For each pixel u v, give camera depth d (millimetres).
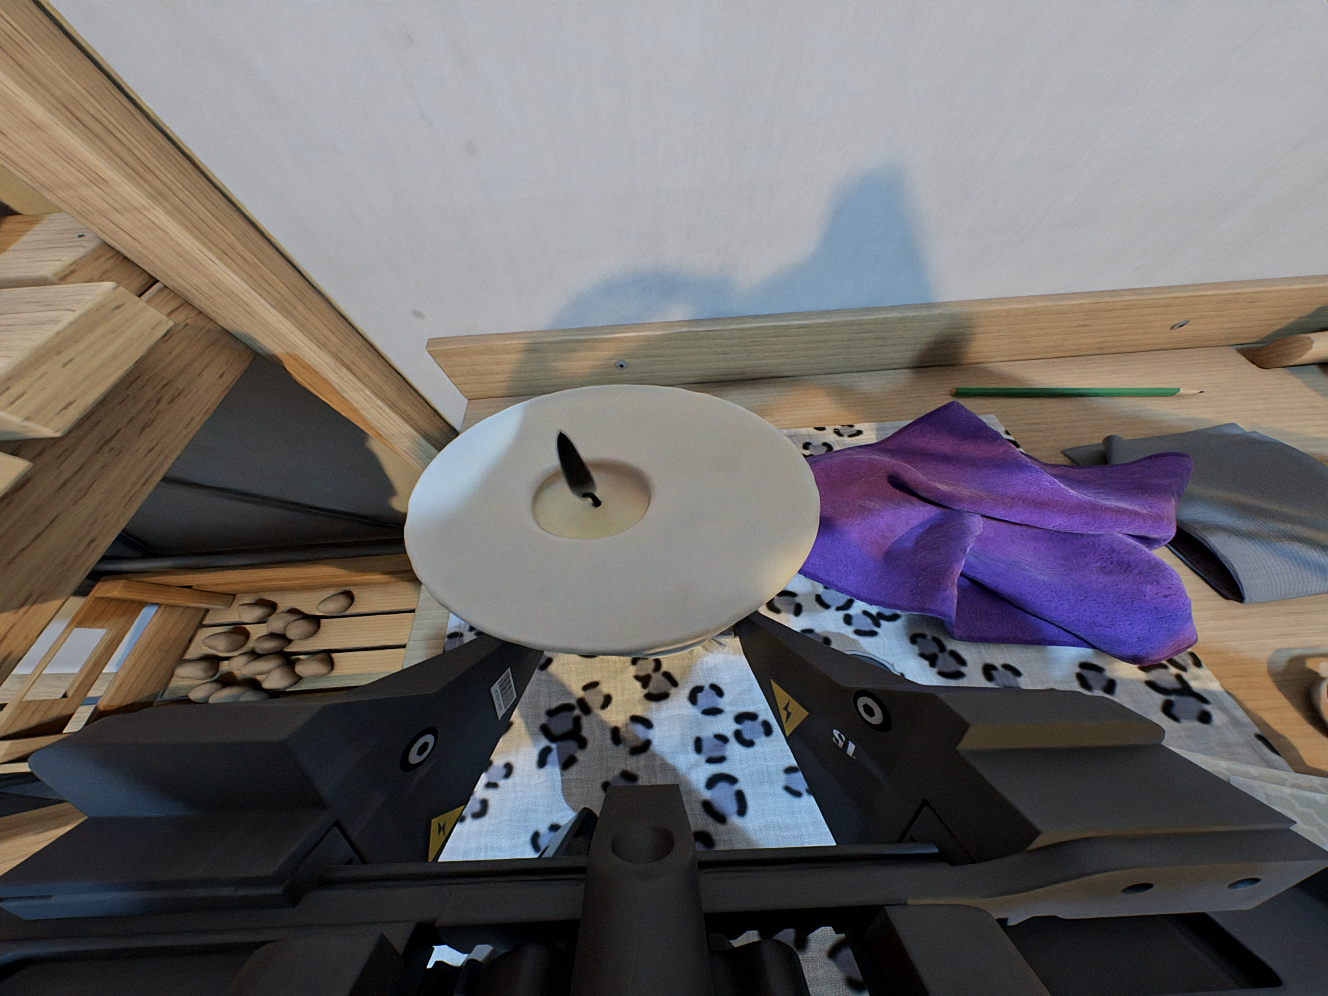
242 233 161
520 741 155
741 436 70
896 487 211
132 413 142
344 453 348
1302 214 200
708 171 165
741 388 269
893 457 223
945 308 229
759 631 102
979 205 185
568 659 171
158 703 433
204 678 427
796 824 138
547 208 174
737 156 160
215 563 500
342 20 121
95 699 751
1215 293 229
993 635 167
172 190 137
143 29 120
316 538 545
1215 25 134
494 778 149
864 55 135
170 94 133
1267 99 155
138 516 440
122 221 135
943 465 210
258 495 412
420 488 66
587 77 136
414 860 62
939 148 163
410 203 168
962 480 201
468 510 63
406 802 60
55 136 113
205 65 127
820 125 153
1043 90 147
